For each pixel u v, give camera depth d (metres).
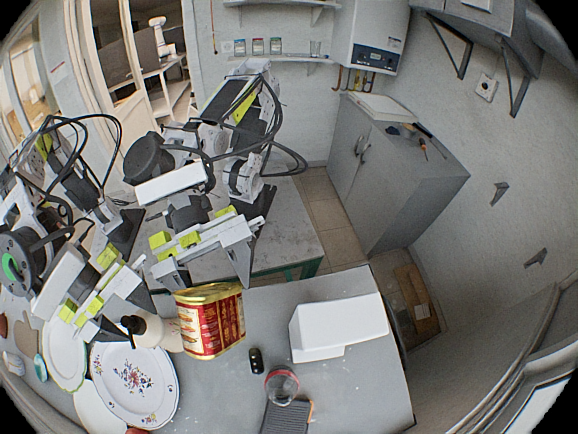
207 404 0.249
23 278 0.061
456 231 0.940
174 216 0.263
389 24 0.728
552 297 0.201
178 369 0.287
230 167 0.474
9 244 0.051
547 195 0.315
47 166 0.209
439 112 0.898
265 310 0.381
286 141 1.697
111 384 0.217
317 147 1.807
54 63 0.466
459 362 0.398
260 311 0.379
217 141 0.300
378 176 1.040
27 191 0.087
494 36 0.198
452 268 0.973
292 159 1.872
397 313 1.122
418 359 0.707
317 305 0.203
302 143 1.744
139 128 1.774
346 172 1.427
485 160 0.666
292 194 0.677
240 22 0.822
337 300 0.206
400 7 0.616
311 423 0.234
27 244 0.075
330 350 0.313
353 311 0.198
